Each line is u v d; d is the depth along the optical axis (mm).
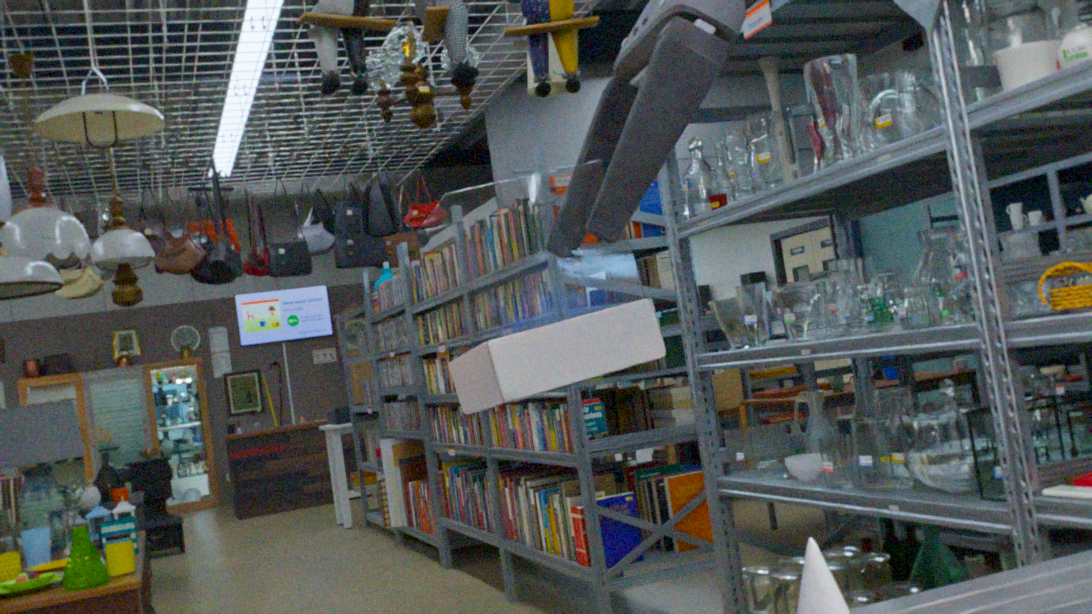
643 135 500
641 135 500
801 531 5928
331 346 13364
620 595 5009
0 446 4485
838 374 5572
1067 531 3239
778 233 11206
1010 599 1039
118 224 5666
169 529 8722
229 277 6896
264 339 13030
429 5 3313
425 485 6688
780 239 11334
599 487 4446
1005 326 2003
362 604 5654
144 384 12215
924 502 2275
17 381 12151
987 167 2780
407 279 6421
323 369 13301
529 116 8945
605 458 5424
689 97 501
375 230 7402
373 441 9277
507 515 5137
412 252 8112
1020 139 2431
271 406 12959
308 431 10961
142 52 8001
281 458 10844
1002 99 1947
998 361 2022
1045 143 2454
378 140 13441
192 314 12856
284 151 12296
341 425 8805
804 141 9824
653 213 4352
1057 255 2102
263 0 6515
